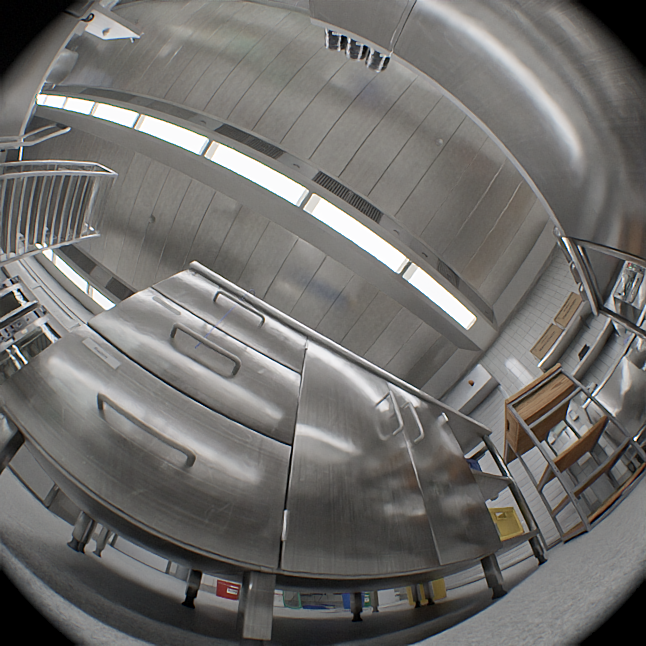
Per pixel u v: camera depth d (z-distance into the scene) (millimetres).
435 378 3923
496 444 2371
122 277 3105
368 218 2664
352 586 346
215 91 2016
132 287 3180
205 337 458
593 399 738
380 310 3416
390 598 1651
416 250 2872
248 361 533
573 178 383
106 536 478
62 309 2603
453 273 3104
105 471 171
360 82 2053
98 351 285
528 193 2561
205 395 382
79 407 200
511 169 2434
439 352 3735
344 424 544
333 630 305
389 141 2429
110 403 217
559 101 204
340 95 2152
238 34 1546
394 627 268
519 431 1060
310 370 657
